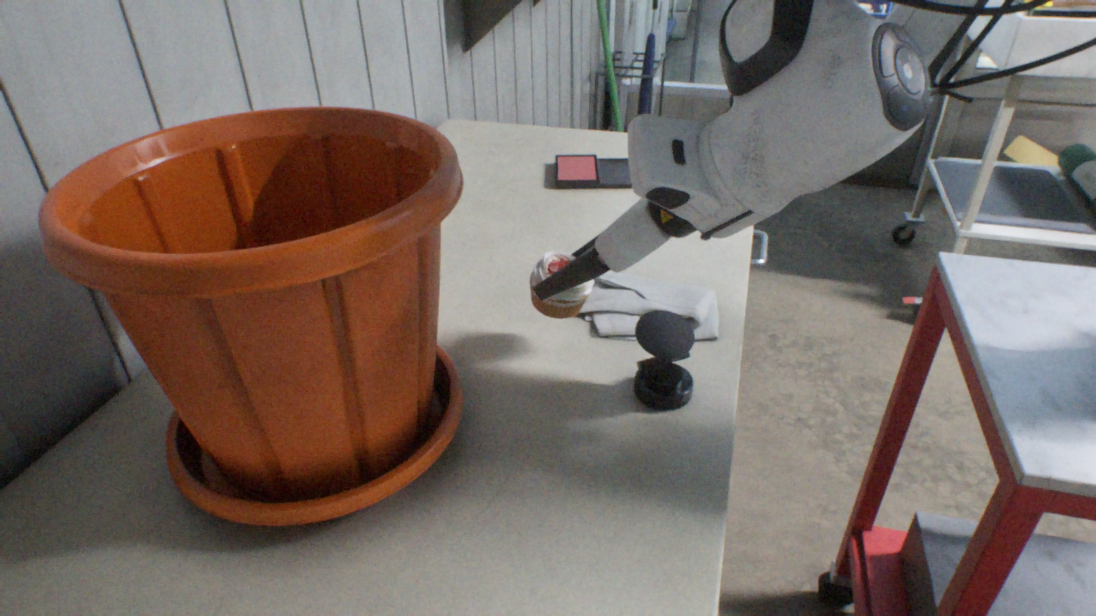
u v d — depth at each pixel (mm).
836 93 452
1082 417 670
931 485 1560
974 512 1495
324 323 474
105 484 623
